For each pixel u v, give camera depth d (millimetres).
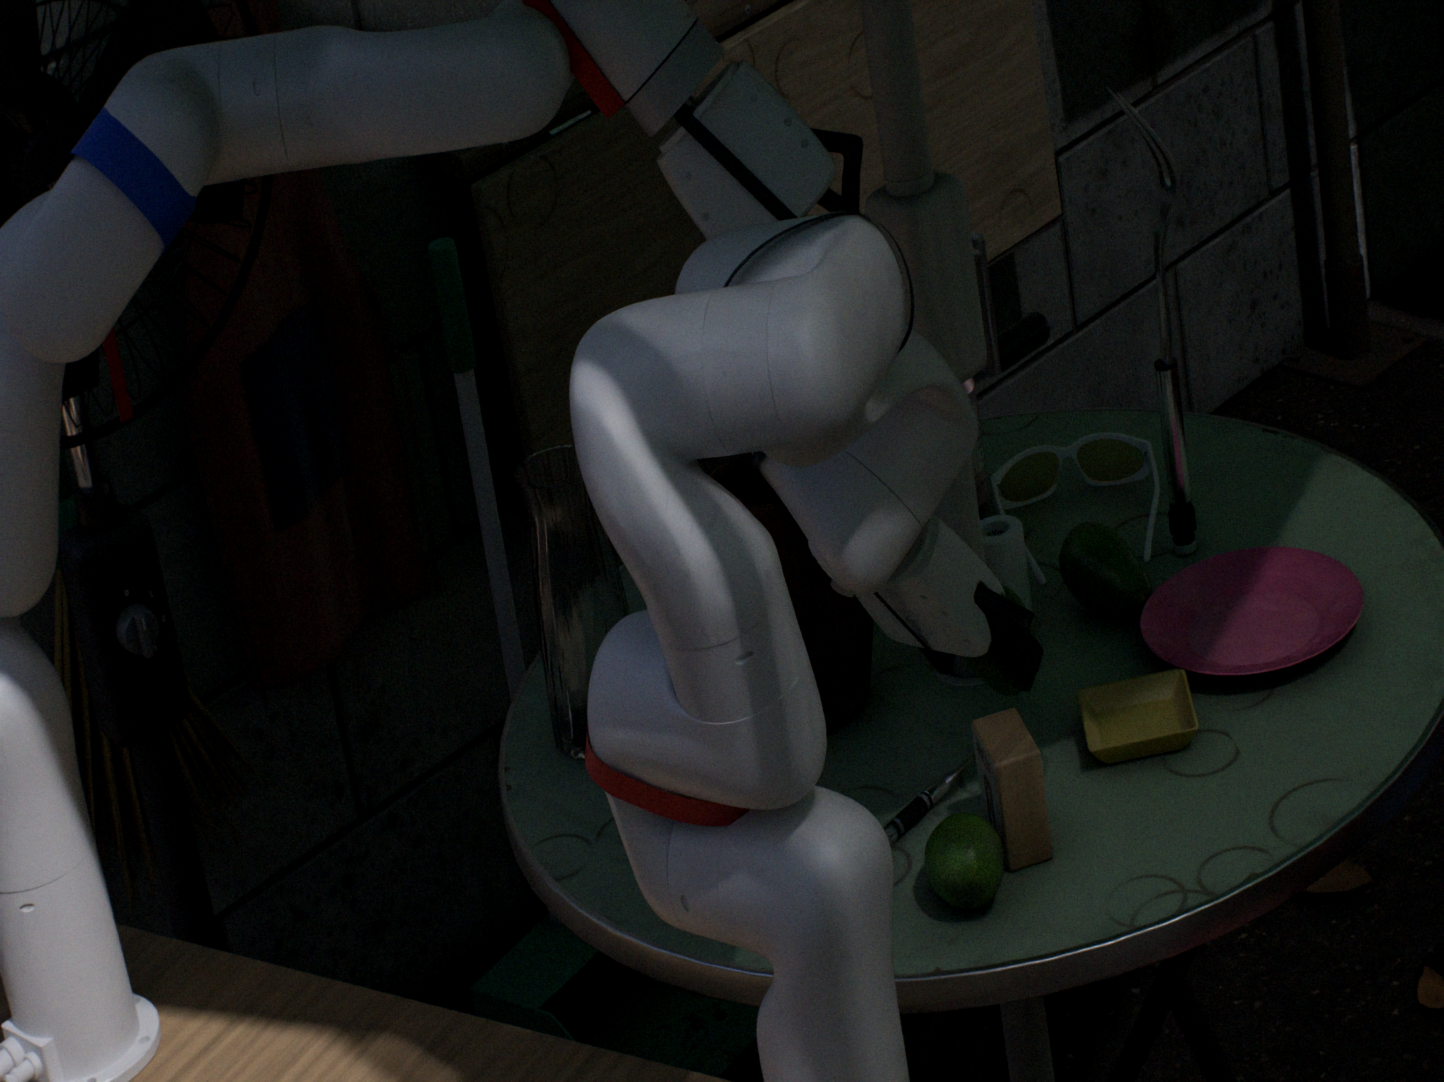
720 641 2135
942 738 2801
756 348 2094
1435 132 5137
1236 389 4933
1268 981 3814
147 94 2481
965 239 2749
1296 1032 3731
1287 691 2756
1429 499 4600
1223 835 2611
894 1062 2299
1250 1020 3764
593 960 4053
